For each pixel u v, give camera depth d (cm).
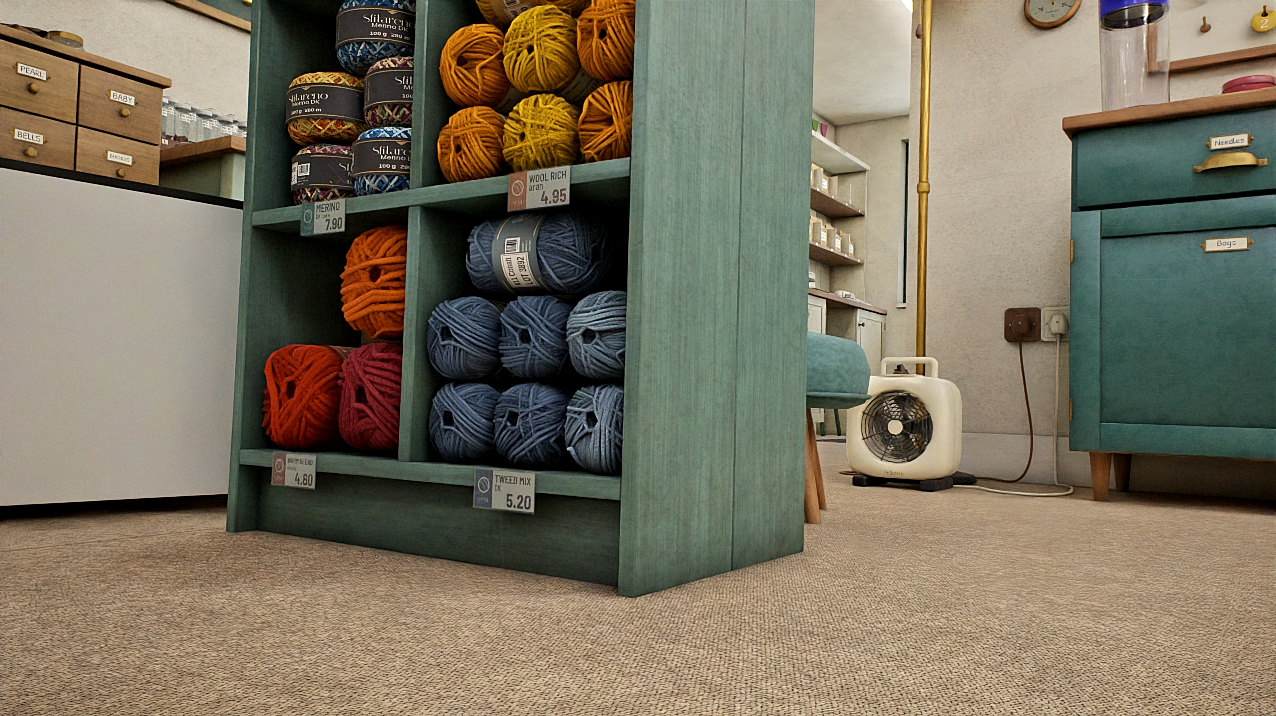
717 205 93.8
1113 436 186.3
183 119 266.5
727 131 95.6
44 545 101.8
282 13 119.4
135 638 64.4
